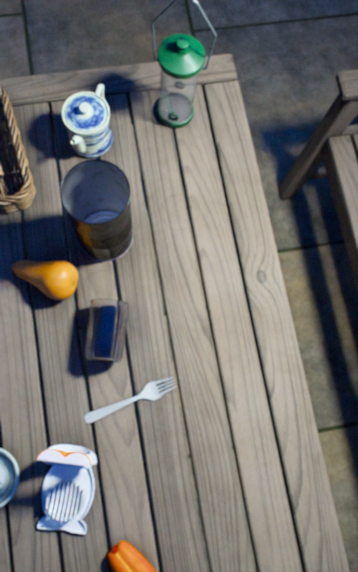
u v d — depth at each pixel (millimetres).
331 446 1567
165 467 830
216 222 934
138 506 812
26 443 823
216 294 902
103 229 736
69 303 881
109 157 949
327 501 835
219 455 840
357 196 1286
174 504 818
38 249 900
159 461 831
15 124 910
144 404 851
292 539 818
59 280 822
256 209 945
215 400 860
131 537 802
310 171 1532
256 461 841
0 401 835
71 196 788
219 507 821
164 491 821
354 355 1638
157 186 942
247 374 874
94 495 812
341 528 1514
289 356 886
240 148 972
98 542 797
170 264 909
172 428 844
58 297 838
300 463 846
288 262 1696
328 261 1707
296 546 817
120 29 1860
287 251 1711
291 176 1603
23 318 869
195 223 930
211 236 927
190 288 902
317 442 855
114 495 815
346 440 1574
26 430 828
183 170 954
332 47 1905
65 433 831
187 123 970
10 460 798
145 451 834
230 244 927
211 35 1881
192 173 953
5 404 835
